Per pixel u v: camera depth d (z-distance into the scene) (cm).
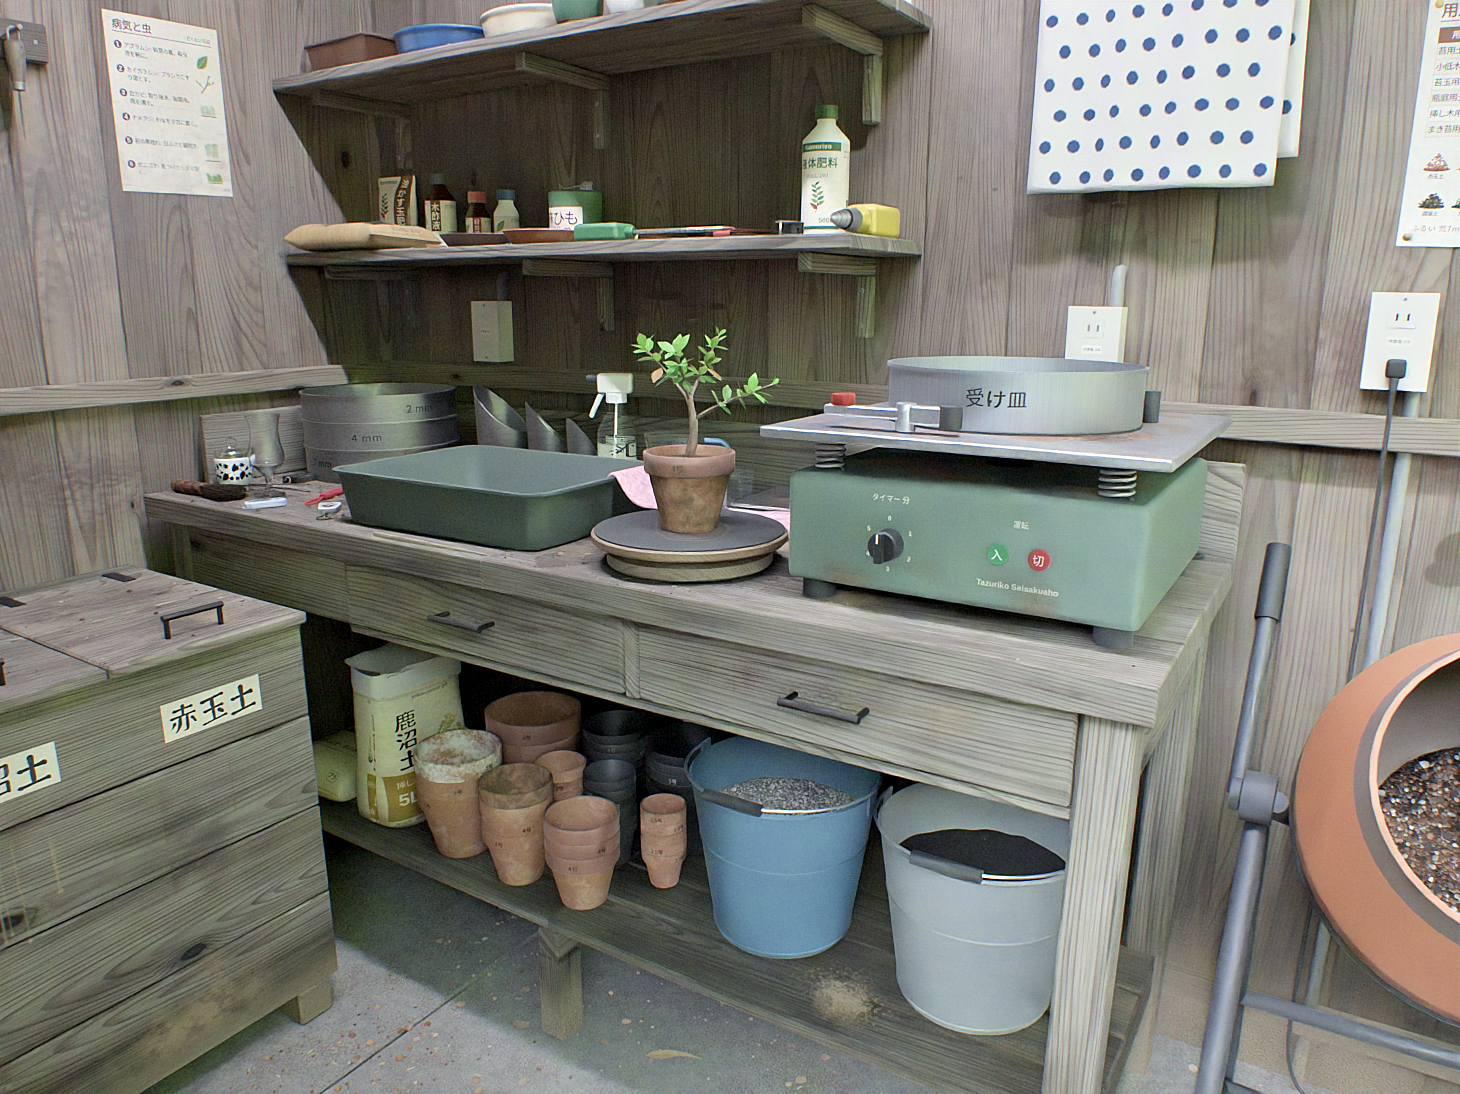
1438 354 126.3
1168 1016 162.4
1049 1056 109.4
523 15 166.1
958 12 148.8
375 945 186.6
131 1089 140.3
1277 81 123.9
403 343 225.9
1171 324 142.1
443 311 217.3
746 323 178.5
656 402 192.3
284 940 159.8
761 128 169.5
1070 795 103.2
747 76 168.9
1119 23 131.4
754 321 177.6
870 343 167.0
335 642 225.3
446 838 173.7
